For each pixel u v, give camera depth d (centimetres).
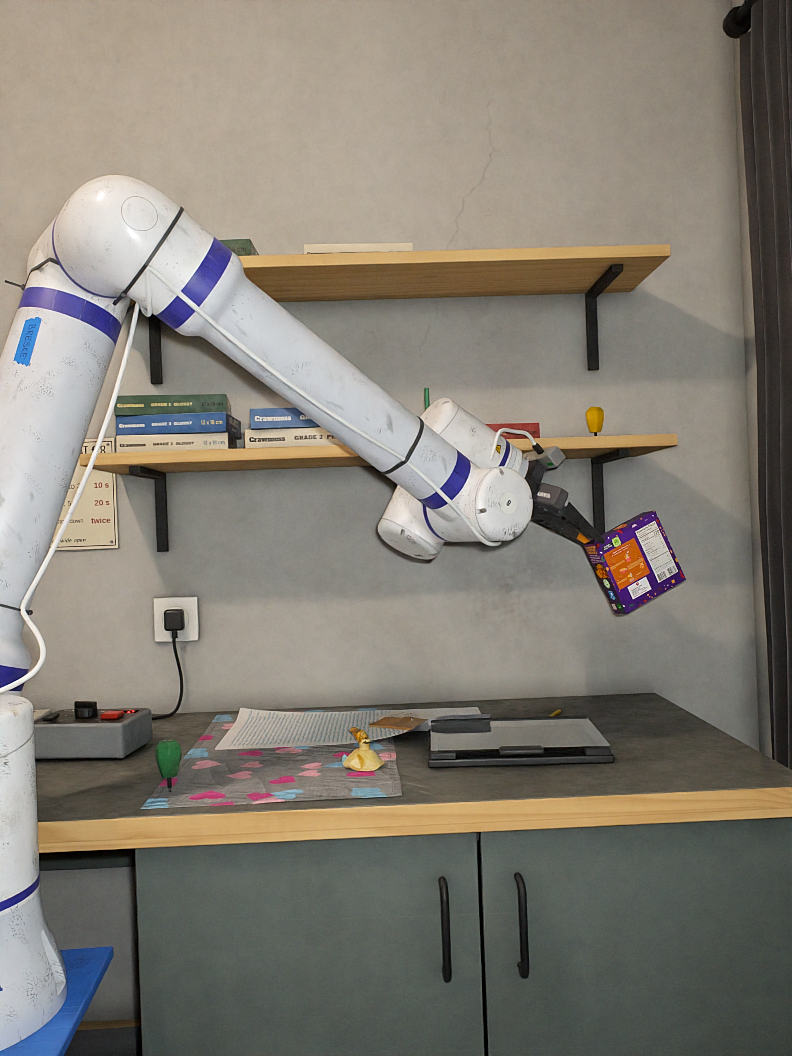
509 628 178.0
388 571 177.3
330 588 176.9
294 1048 113.0
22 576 103.0
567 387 178.4
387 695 177.3
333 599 176.9
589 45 178.6
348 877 113.2
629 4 178.9
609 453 164.7
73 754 139.8
